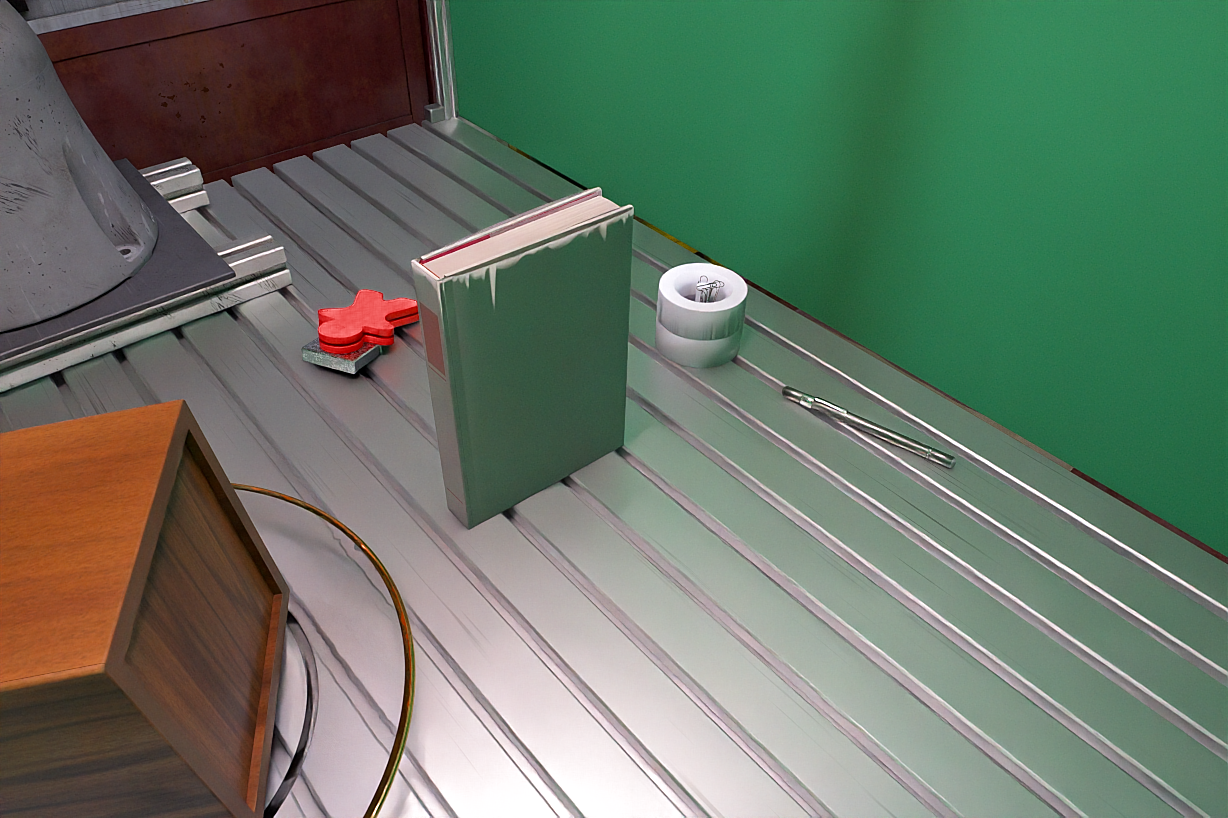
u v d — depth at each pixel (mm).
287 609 503
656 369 714
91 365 702
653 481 631
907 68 604
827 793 448
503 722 476
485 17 963
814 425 666
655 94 809
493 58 985
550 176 974
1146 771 460
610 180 915
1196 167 491
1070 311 587
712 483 617
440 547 583
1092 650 517
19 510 366
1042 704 497
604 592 543
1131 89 500
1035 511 602
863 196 679
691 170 815
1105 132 522
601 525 585
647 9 770
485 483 563
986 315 639
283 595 501
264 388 685
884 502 606
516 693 489
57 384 702
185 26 1638
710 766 458
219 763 389
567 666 504
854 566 575
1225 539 569
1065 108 534
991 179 591
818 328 763
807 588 548
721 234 821
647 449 642
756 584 550
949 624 530
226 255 765
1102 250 553
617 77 839
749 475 624
